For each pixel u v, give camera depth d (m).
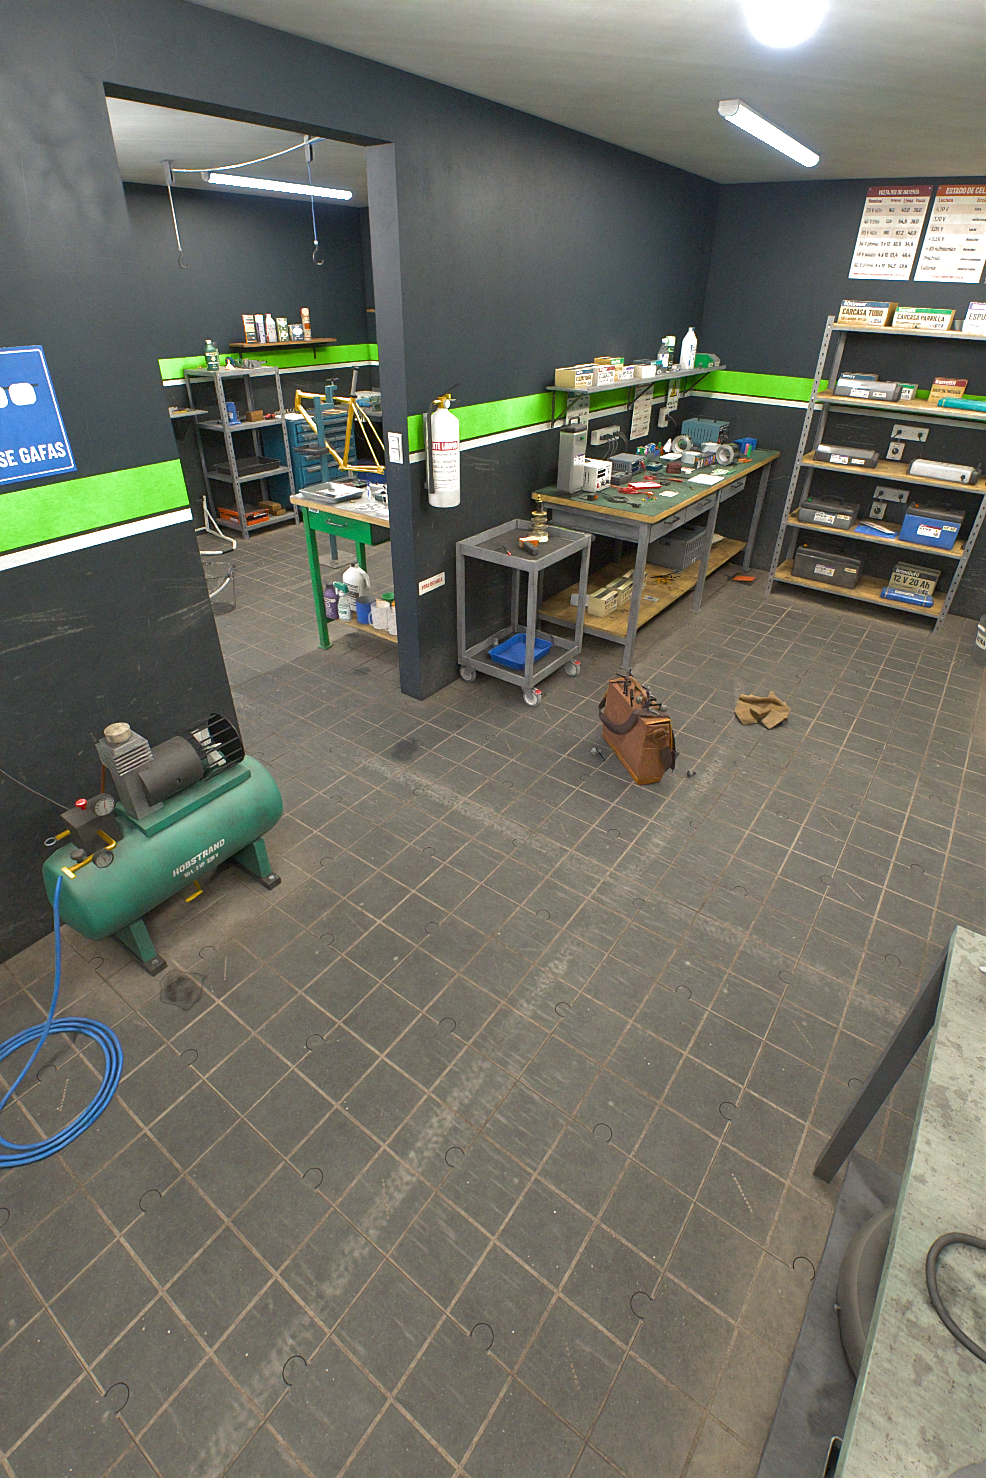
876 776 2.908
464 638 3.377
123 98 1.646
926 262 3.722
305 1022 1.893
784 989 2.006
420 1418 1.203
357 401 5.932
